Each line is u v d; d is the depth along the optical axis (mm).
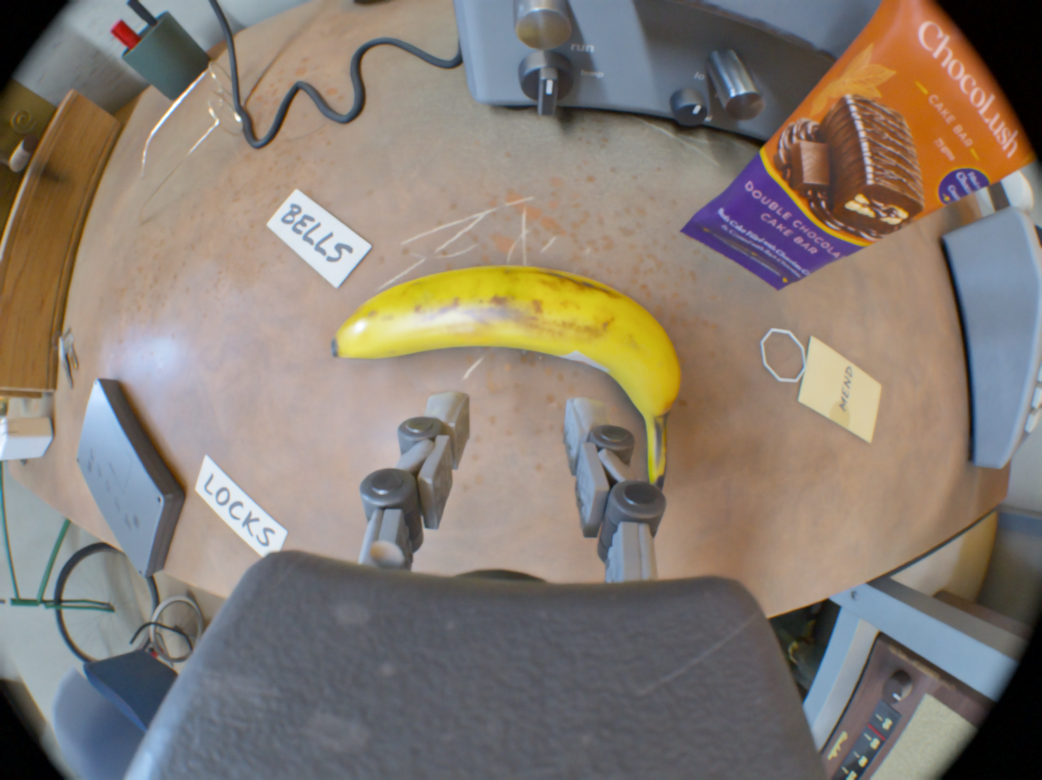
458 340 159
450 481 97
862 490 173
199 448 196
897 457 171
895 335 174
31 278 156
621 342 151
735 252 172
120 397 195
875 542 169
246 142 204
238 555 192
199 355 198
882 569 167
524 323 150
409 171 195
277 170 201
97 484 178
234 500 192
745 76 101
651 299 185
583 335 150
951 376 167
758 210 123
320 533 190
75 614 695
